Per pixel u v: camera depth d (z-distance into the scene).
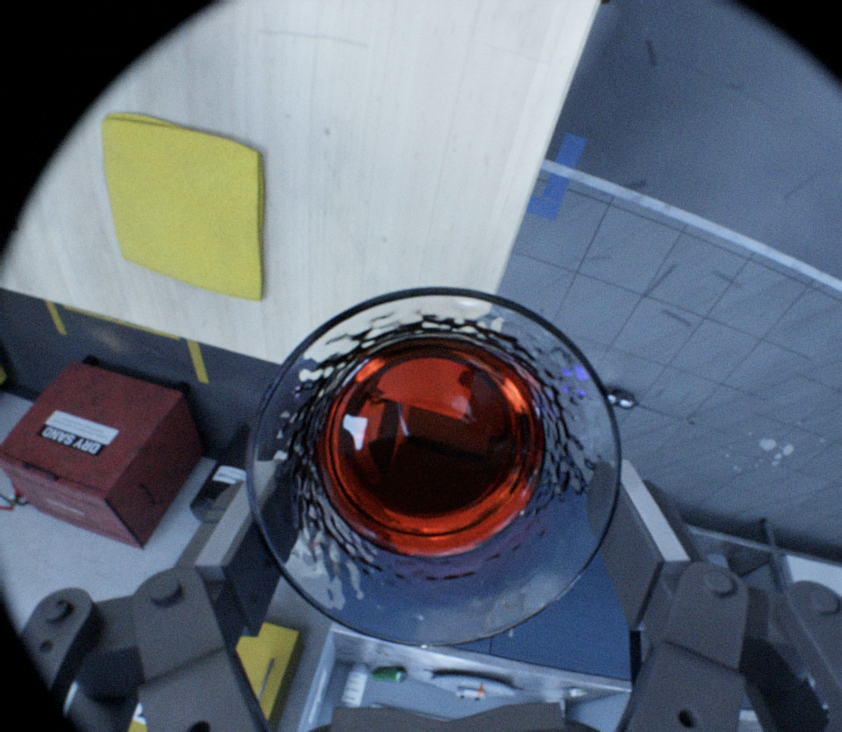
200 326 0.388
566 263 1.183
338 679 1.539
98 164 0.275
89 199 0.298
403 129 0.246
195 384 1.801
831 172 0.886
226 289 0.343
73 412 1.544
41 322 1.636
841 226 0.973
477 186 0.267
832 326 1.183
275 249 0.319
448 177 0.265
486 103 0.230
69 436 1.480
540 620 1.372
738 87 0.806
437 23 0.203
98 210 0.305
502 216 0.279
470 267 0.310
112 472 1.451
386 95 0.233
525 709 0.057
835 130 0.814
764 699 0.073
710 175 0.955
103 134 0.249
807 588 0.073
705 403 1.484
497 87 0.223
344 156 0.262
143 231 0.308
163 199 0.287
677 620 0.068
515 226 0.283
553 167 1.001
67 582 1.578
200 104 0.243
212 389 1.809
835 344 1.225
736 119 0.855
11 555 1.543
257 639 1.440
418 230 0.294
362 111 0.241
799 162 0.889
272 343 0.392
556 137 0.951
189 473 1.968
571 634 1.367
